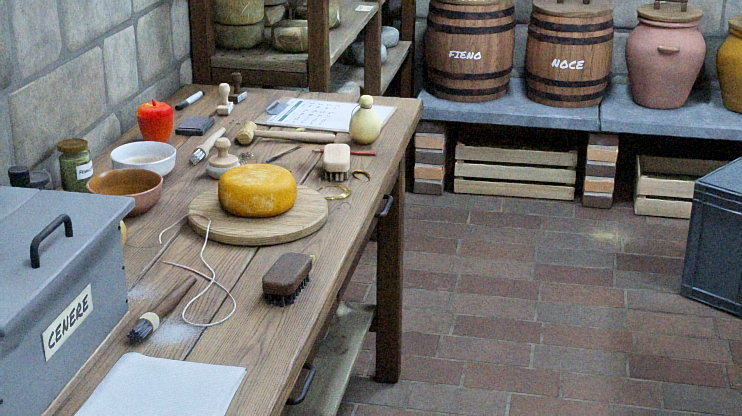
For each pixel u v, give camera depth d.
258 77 2.954
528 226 4.137
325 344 2.854
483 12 4.125
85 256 1.533
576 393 3.066
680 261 3.865
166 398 1.502
